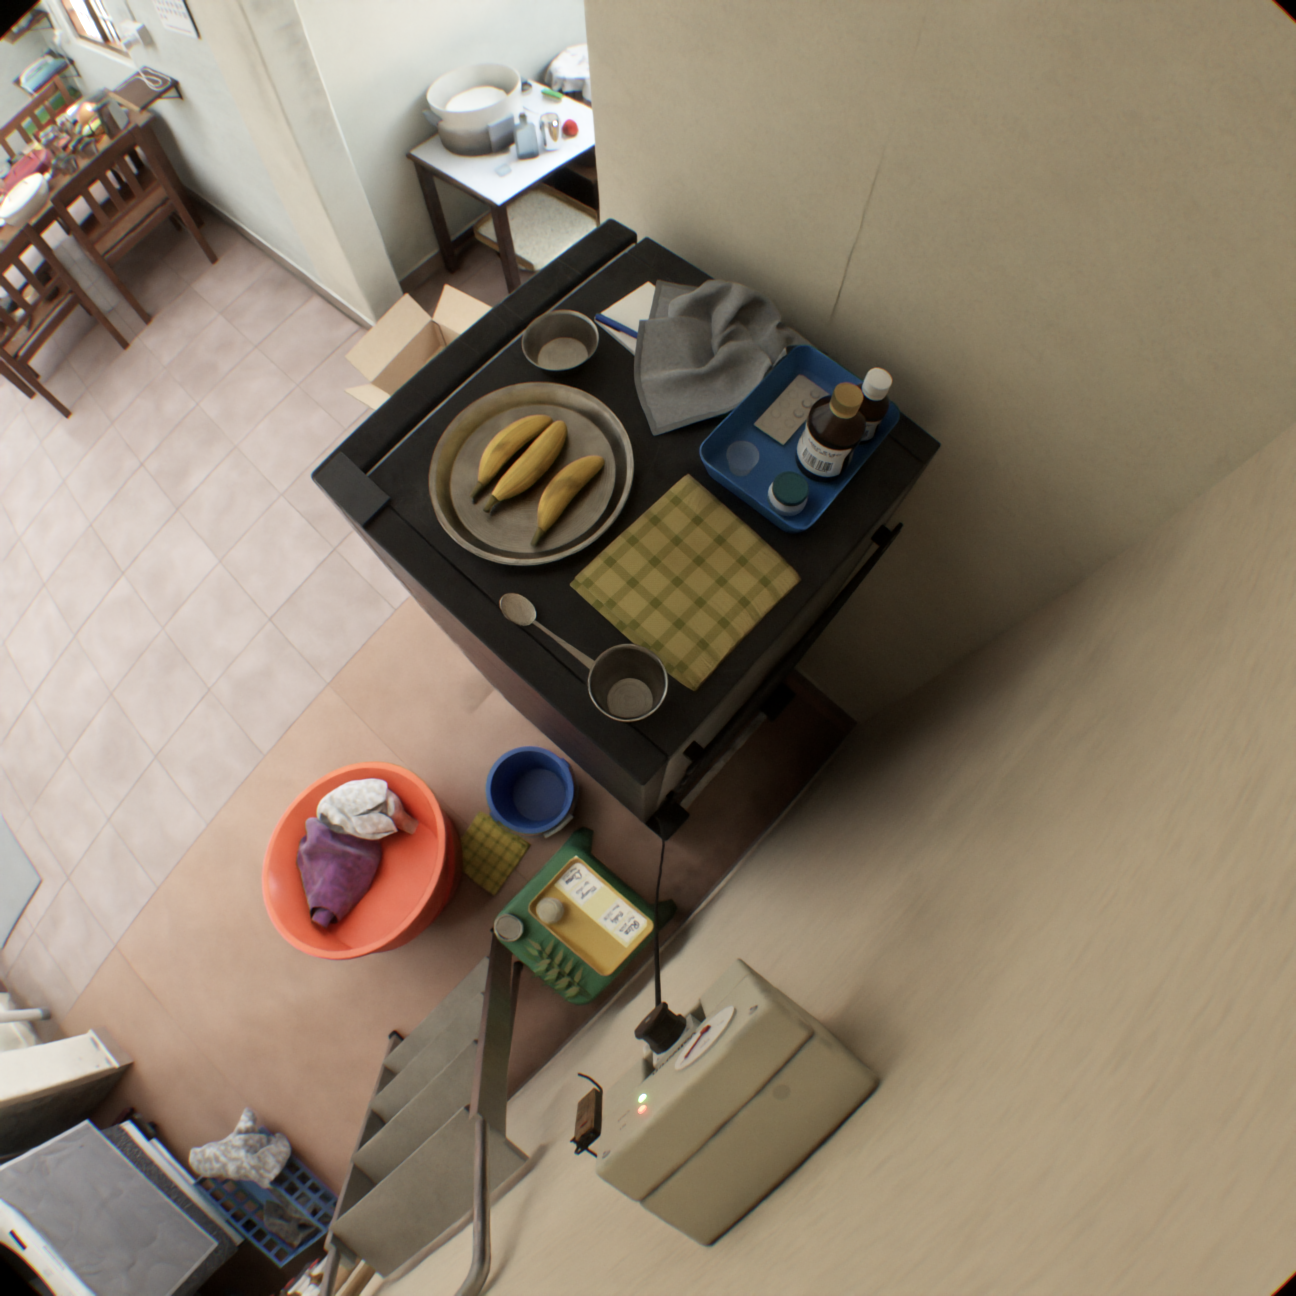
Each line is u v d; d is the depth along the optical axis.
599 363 0.957
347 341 2.654
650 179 0.988
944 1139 0.341
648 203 1.040
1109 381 0.719
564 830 2.269
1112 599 0.817
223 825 2.245
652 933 1.778
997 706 0.981
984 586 1.238
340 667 2.371
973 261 0.733
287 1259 1.742
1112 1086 0.261
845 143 0.711
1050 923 0.438
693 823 2.279
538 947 1.747
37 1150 1.322
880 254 0.827
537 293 0.986
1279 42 0.274
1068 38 0.424
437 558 0.895
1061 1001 0.357
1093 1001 0.329
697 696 0.862
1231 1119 0.180
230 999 2.111
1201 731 0.423
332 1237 0.985
